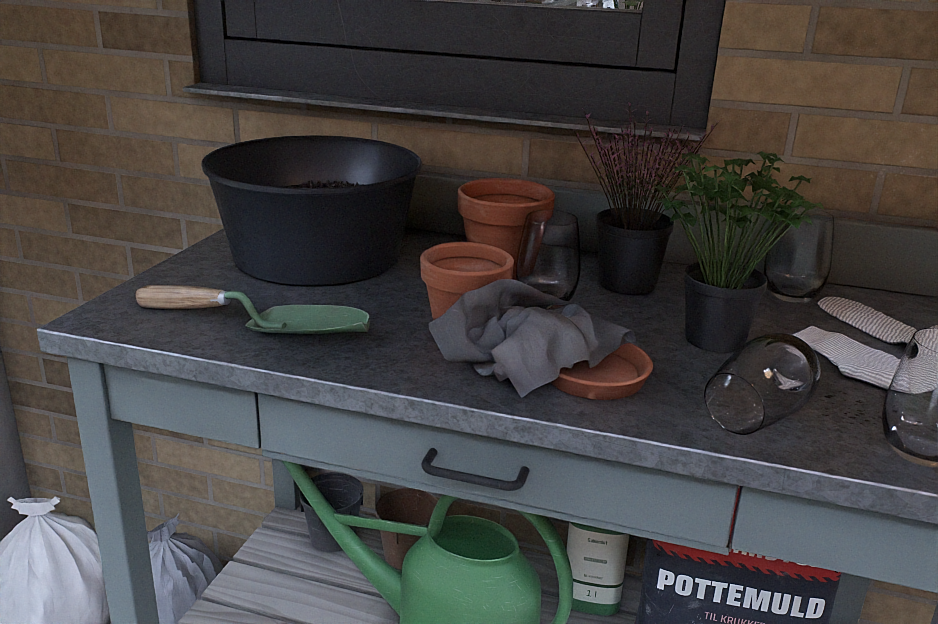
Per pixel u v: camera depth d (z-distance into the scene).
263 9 1.329
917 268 1.153
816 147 1.155
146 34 1.384
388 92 1.317
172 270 1.161
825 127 1.143
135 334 0.979
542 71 1.237
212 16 1.355
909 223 1.157
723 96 1.165
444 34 1.262
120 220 1.540
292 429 0.960
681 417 0.850
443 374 0.915
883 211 1.161
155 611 1.197
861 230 1.155
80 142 1.501
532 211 1.099
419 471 0.930
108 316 1.021
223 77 1.390
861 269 1.174
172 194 1.486
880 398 0.900
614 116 1.232
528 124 1.222
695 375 0.933
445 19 1.253
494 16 1.231
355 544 1.304
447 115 1.252
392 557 1.452
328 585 1.419
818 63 1.116
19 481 1.850
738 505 0.836
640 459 0.818
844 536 0.814
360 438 0.937
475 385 0.896
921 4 1.060
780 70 1.132
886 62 1.094
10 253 1.645
